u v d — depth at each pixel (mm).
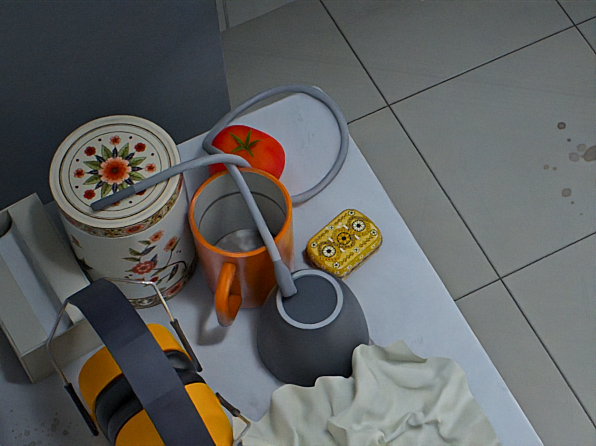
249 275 1113
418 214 2083
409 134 2140
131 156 1071
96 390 1027
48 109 1153
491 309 2027
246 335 1158
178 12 1140
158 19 1134
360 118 2147
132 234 1058
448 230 2075
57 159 1065
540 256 2068
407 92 2171
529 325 2023
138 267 1102
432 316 1177
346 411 1111
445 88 2178
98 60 1136
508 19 2242
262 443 1077
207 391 1039
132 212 1051
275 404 1102
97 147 1072
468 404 1133
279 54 2184
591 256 2074
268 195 1137
